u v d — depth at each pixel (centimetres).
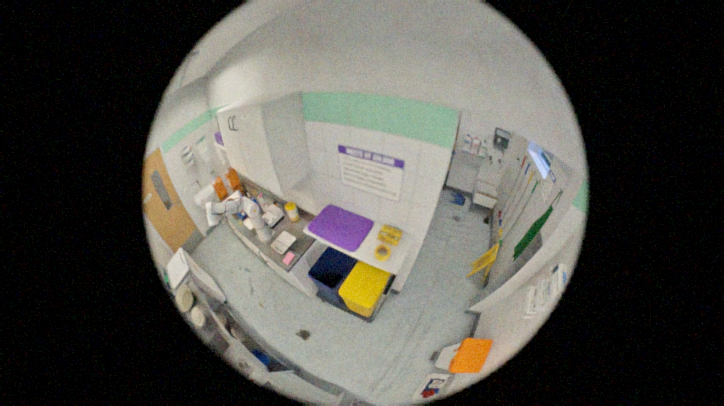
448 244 255.7
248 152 110.7
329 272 189.2
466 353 81.7
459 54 51.8
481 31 37.5
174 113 121.7
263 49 88.9
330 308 185.7
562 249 57.4
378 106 85.8
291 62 89.5
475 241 254.2
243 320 146.6
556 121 38.2
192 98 146.2
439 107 71.8
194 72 94.4
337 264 194.6
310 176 144.1
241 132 101.8
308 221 178.1
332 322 170.6
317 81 92.0
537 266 80.7
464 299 181.8
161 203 133.0
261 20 61.0
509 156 247.0
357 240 121.9
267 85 109.7
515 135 219.8
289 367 107.7
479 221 286.1
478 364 65.6
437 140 81.8
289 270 136.4
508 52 36.7
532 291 67.7
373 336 156.7
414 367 115.6
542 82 33.5
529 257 86.5
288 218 180.3
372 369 118.5
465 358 77.3
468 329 144.2
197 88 146.2
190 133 170.9
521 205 167.8
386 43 63.3
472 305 154.6
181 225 182.6
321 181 140.8
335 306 174.1
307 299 192.8
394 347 142.9
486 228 272.2
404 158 96.6
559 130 39.0
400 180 105.7
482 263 188.3
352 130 101.4
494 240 221.5
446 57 55.9
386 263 110.1
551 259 68.5
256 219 140.9
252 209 133.0
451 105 69.1
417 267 230.3
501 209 234.3
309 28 69.1
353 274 148.6
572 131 32.2
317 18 63.0
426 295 196.2
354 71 79.7
